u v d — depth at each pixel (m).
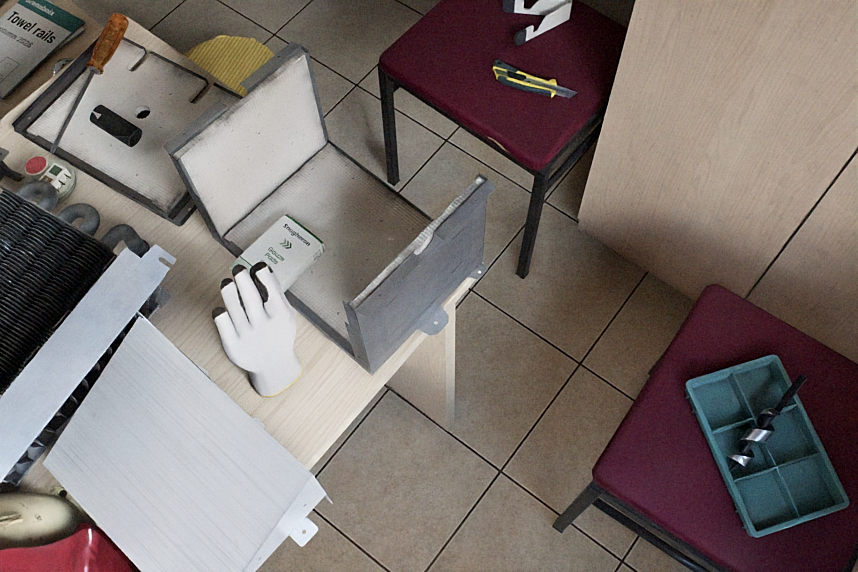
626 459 1.236
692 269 1.713
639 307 1.846
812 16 1.073
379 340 0.937
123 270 0.849
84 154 1.136
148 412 0.864
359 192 1.100
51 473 0.897
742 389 1.272
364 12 2.256
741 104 1.276
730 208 1.484
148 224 1.101
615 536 1.628
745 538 1.179
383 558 1.621
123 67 1.204
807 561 1.162
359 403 0.984
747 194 1.425
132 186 1.111
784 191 1.359
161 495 0.850
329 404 0.983
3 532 0.820
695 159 1.445
